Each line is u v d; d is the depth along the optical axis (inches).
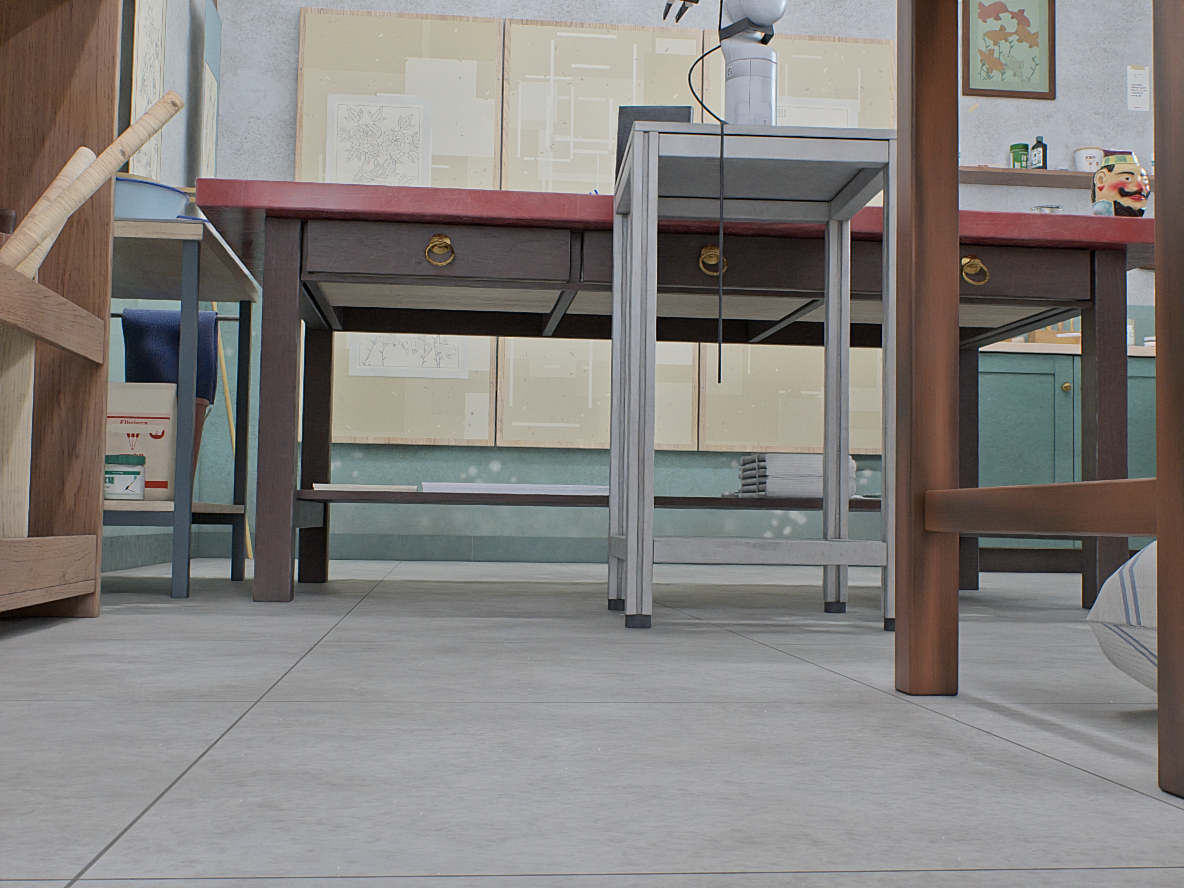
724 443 211.76
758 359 213.05
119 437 110.92
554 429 209.04
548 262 105.74
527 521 210.01
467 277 105.37
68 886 23.53
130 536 159.72
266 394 103.05
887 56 217.99
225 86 208.73
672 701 49.31
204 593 112.01
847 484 100.66
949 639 52.23
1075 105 223.32
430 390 207.35
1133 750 39.96
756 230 105.94
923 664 52.06
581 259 109.59
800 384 213.56
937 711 47.76
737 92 92.79
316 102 207.86
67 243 85.05
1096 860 26.60
